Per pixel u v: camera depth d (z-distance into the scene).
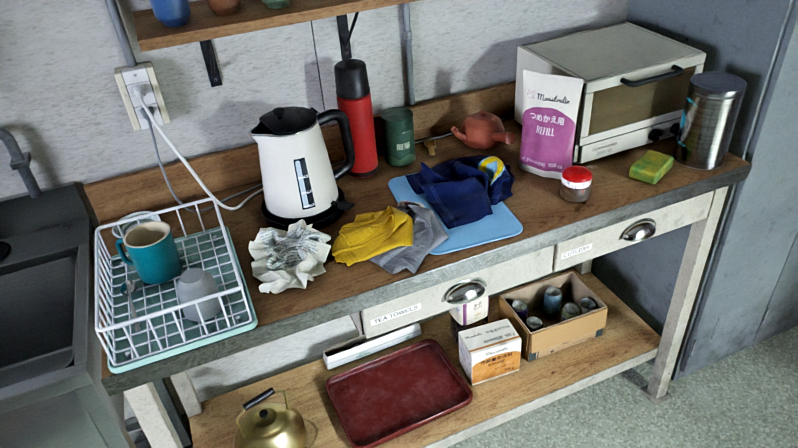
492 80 1.587
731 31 1.357
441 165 1.414
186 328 1.023
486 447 1.759
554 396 1.673
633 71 1.285
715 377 1.913
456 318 1.746
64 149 1.248
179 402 1.741
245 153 1.364
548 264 1.282
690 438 1.743
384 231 1.165
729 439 1.733
